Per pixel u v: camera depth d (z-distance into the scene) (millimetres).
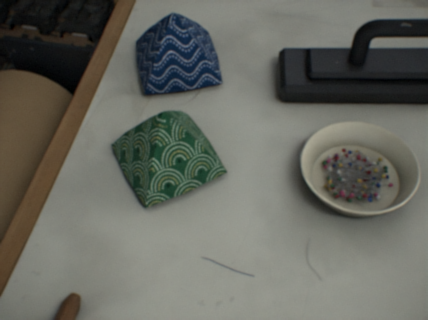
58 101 606
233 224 460
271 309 417
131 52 585
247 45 590
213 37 598
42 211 470
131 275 434
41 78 607
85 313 417
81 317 415
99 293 426
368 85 523
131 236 454
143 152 462
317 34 599
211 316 414
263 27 607
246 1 633
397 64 527
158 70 534
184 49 530
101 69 570
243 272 434
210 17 618
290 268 436
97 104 542
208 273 434
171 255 444
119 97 547
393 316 413
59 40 1744
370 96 527
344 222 460
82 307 420
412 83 523
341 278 431
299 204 471
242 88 553
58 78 637
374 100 531
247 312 415
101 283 431
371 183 473
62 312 404
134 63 575
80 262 441
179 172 464
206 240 451
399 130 518
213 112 534
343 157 488
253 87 554
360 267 436
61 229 459
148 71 540
